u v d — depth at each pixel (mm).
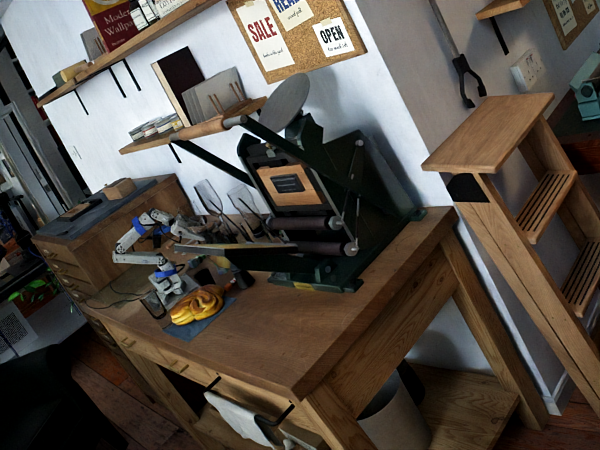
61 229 1998
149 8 1582
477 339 1458
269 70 1526
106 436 2057
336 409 1024
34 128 4544
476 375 1616
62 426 1860
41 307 3633
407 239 1319
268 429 1075
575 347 1336
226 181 1967
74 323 3107
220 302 1351
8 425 1759
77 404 1987
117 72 2098
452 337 1655
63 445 1809
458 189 1303
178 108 1644
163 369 1932
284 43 1445
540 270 1284
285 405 1066
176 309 1330
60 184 3127
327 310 1156
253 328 1198
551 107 1862
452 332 1643
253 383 1042
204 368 1271
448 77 1480
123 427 2266
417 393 1582
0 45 3393
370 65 1339
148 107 2067
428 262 1319
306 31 1383
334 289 1206
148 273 1799
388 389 1511
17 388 1939
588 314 1789
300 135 1208
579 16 2141
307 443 1522
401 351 1192
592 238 1557
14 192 4396
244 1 1463
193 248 1115
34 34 2480
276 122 1313
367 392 1096
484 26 1658
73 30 2185
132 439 2155
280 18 1413
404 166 1427
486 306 1437
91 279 1825
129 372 2291
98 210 2035
